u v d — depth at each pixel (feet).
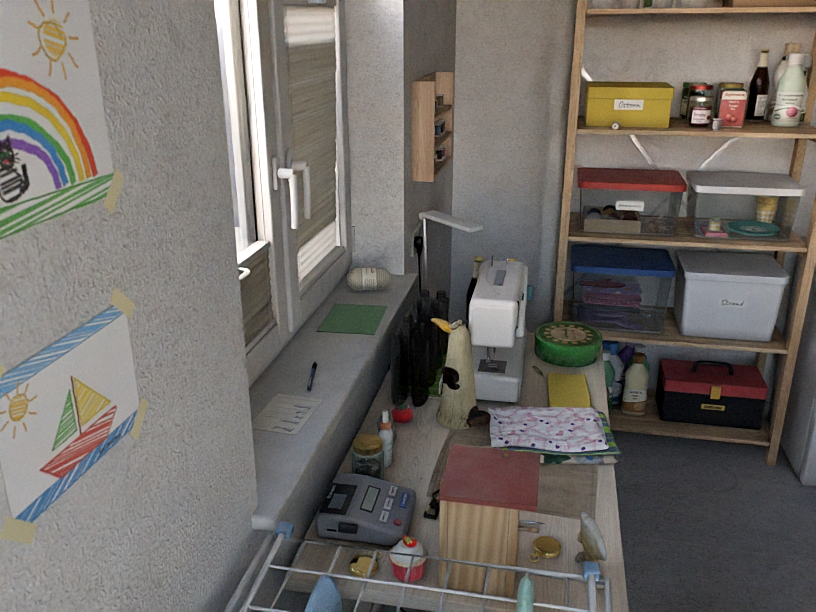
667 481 9.596
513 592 4.274
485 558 4.221
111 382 2.628
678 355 11.069
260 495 4.191
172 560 3.179
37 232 2.210
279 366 5.718
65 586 2.466
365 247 7.696
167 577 3.146
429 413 6.238
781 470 9.837
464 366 5.877
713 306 9.556
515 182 10.649
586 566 3.630
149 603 3.015
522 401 6.431
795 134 8.513
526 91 10.194
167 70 2.864
